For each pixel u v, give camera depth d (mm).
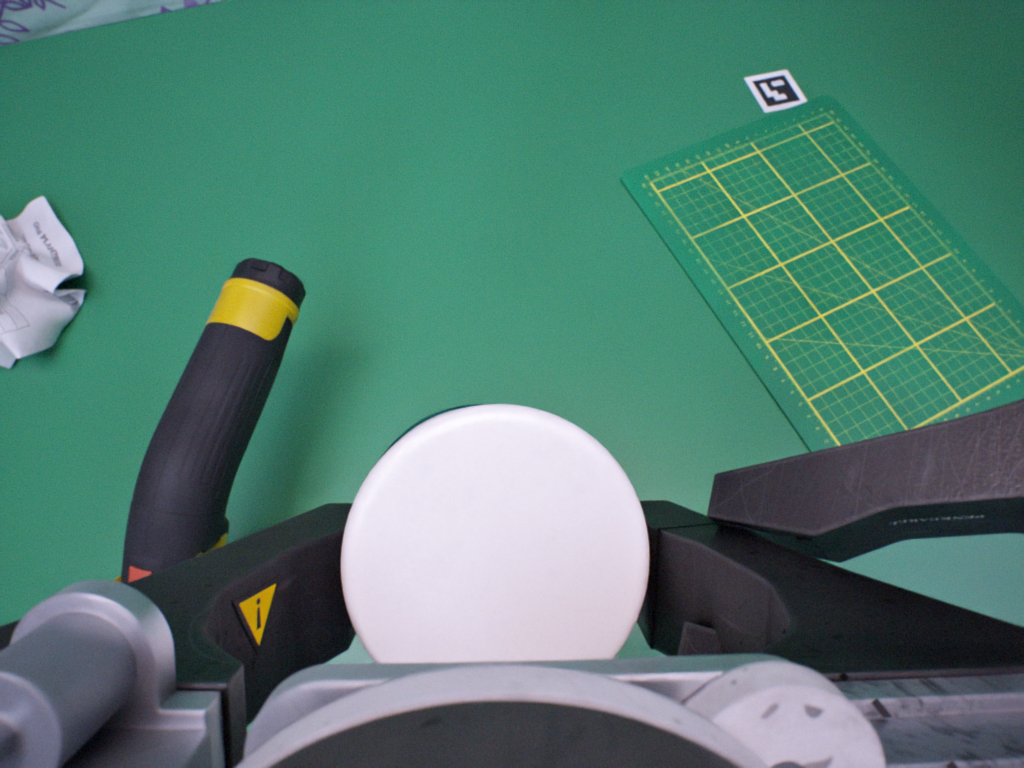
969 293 485
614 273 488
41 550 399
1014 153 546
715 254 494
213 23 592
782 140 542
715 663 54
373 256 491
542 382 451
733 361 460
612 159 533
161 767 62
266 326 326
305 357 456
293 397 444
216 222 501
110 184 515
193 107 549
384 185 518
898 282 487
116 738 66
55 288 475
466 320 470
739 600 109
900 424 441
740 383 454
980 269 494
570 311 474
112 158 526
